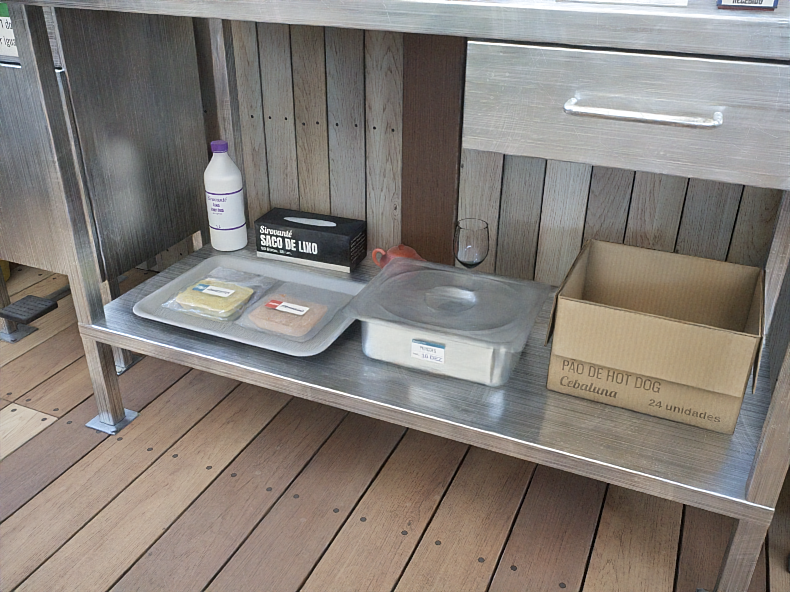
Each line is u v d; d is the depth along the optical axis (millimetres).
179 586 1183
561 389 1236
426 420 1185
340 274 1639
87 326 1432
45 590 1173
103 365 1477
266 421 1567
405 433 1554
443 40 1535
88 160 1504
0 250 1702
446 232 1728
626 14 795
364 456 1470
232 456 1465
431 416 1180
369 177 1762
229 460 1455
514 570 1217
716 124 773
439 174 1671
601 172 1532
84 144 1486
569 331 1172
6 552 1241
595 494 1379
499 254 1709
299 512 1331
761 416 1188
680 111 817
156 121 1666
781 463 970
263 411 1599
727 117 800
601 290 1405
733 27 760
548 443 1122
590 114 815
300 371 1291
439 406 1203
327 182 1816
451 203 1690
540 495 1376
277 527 1298
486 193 1656
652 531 1298
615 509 1345
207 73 1819
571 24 822
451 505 1350
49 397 1636
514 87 880
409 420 1200
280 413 1593
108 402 1514
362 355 1340
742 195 1451
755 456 1007
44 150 1273
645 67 812
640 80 820
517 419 1174
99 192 1549
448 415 1182
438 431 1185
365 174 1767
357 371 1293
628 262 1359
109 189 1573
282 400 1635
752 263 1487
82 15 1419
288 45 1698
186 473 1420
